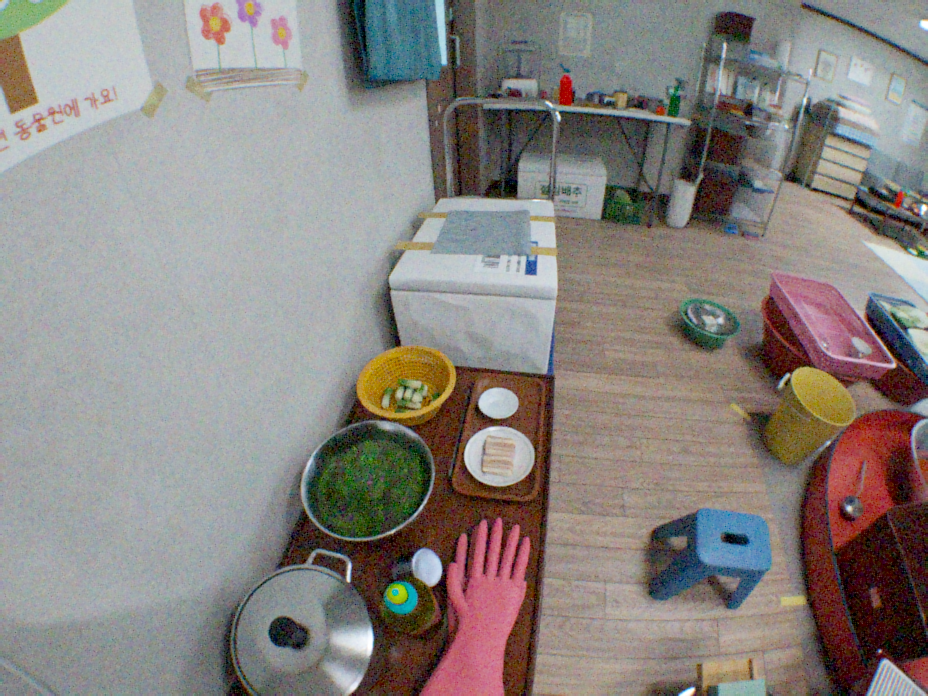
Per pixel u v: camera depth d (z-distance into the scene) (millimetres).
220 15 313
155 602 319
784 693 519
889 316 1095
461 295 875
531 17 1932
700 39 1794
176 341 377
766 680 555
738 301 1645
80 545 237
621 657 660
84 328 255
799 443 898
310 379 691
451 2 1525
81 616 217
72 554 225
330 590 432
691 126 2188
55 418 225
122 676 242
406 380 814
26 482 189
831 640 549
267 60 423
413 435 657
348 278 804
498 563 559
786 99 3221
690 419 1141
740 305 1619
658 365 1333
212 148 379
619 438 1105
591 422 1155
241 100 403
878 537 589
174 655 328
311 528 616
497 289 848
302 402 669
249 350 514
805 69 2895
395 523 566
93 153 228
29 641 151
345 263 782
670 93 1741
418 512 544
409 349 847
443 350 1002
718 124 1942
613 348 1409
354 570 562
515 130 2493
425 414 747
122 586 278
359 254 841
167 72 278
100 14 173
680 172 2430
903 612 440
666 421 1142
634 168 2520
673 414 1161
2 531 157
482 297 869
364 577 554
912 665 436
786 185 3494
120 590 274
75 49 167
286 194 549
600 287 1730
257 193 482
